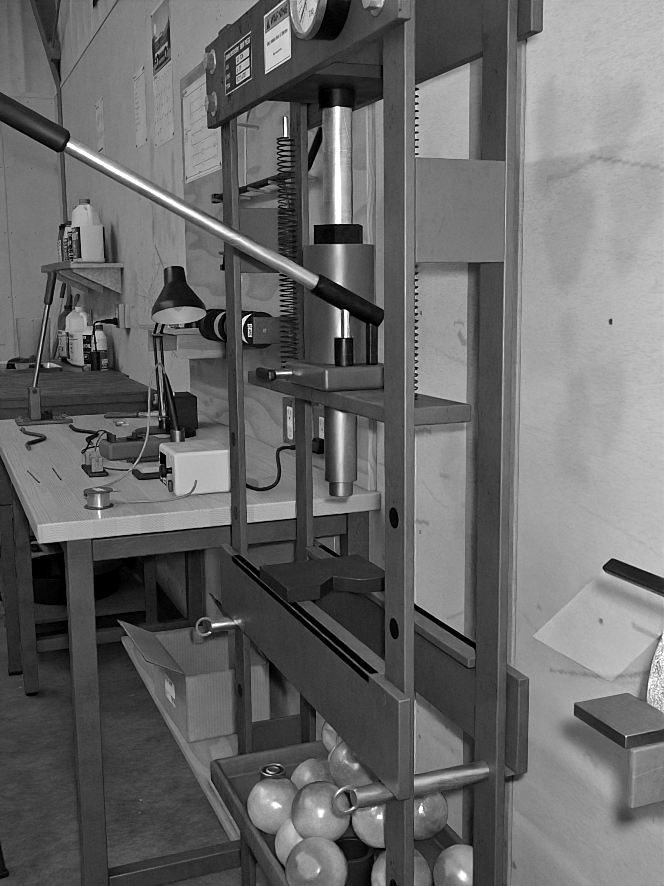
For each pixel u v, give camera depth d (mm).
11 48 6038
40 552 3973
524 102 1399
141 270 4004
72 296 5994
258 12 1288
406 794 1044
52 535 1734
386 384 1038
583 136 1285
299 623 1302
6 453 2471
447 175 984
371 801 1070
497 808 1115
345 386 1235
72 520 1750
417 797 1365
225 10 2701
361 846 1311
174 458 1928
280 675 2647
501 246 1017
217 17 2776
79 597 1796
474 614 1624
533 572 1465
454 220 993
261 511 1870
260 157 2452
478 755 1143
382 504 1955
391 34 972
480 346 1076
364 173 1883
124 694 3202
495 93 1014
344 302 1229
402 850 1082
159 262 3683
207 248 2972
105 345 4595
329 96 1246
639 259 1200
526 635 1495
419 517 1806
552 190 1356
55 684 3289
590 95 1266
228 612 1634
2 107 1055
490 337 1056
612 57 1221
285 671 1371
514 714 1090
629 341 1228
